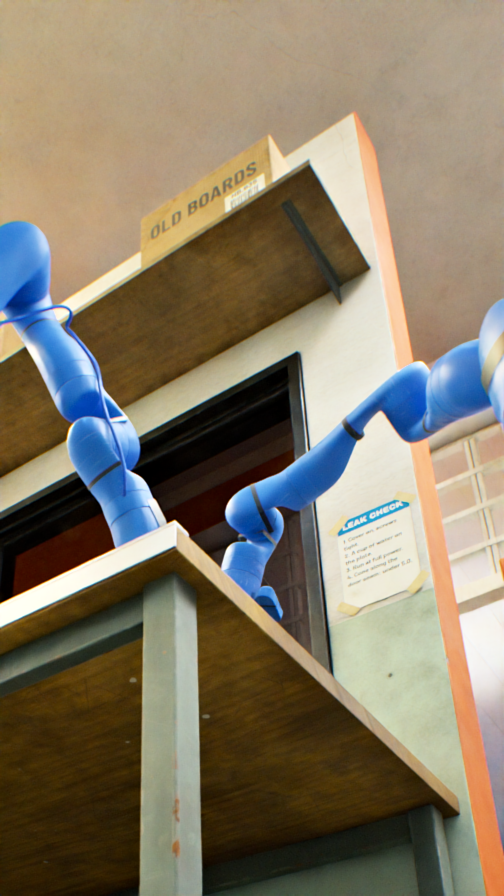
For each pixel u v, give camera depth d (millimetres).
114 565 1003
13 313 1457
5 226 1405
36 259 1399
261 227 2066
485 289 3355
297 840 1579
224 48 2696
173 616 963
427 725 1604
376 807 1478
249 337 2305
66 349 1383
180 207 2198
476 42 2693
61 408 1385
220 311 2239
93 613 1051
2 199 3054
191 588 1009
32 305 1458
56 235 3160
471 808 1501
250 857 1625
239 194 2081
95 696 1195
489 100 2825
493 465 3477
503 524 4748
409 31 2667
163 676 936
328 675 1207
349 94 2804
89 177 2999
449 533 4798
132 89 2784
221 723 1255
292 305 2229
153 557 977
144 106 2824
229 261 2132
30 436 2553
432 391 1355
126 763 1344
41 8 2606
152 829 865
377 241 2195
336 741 1301
